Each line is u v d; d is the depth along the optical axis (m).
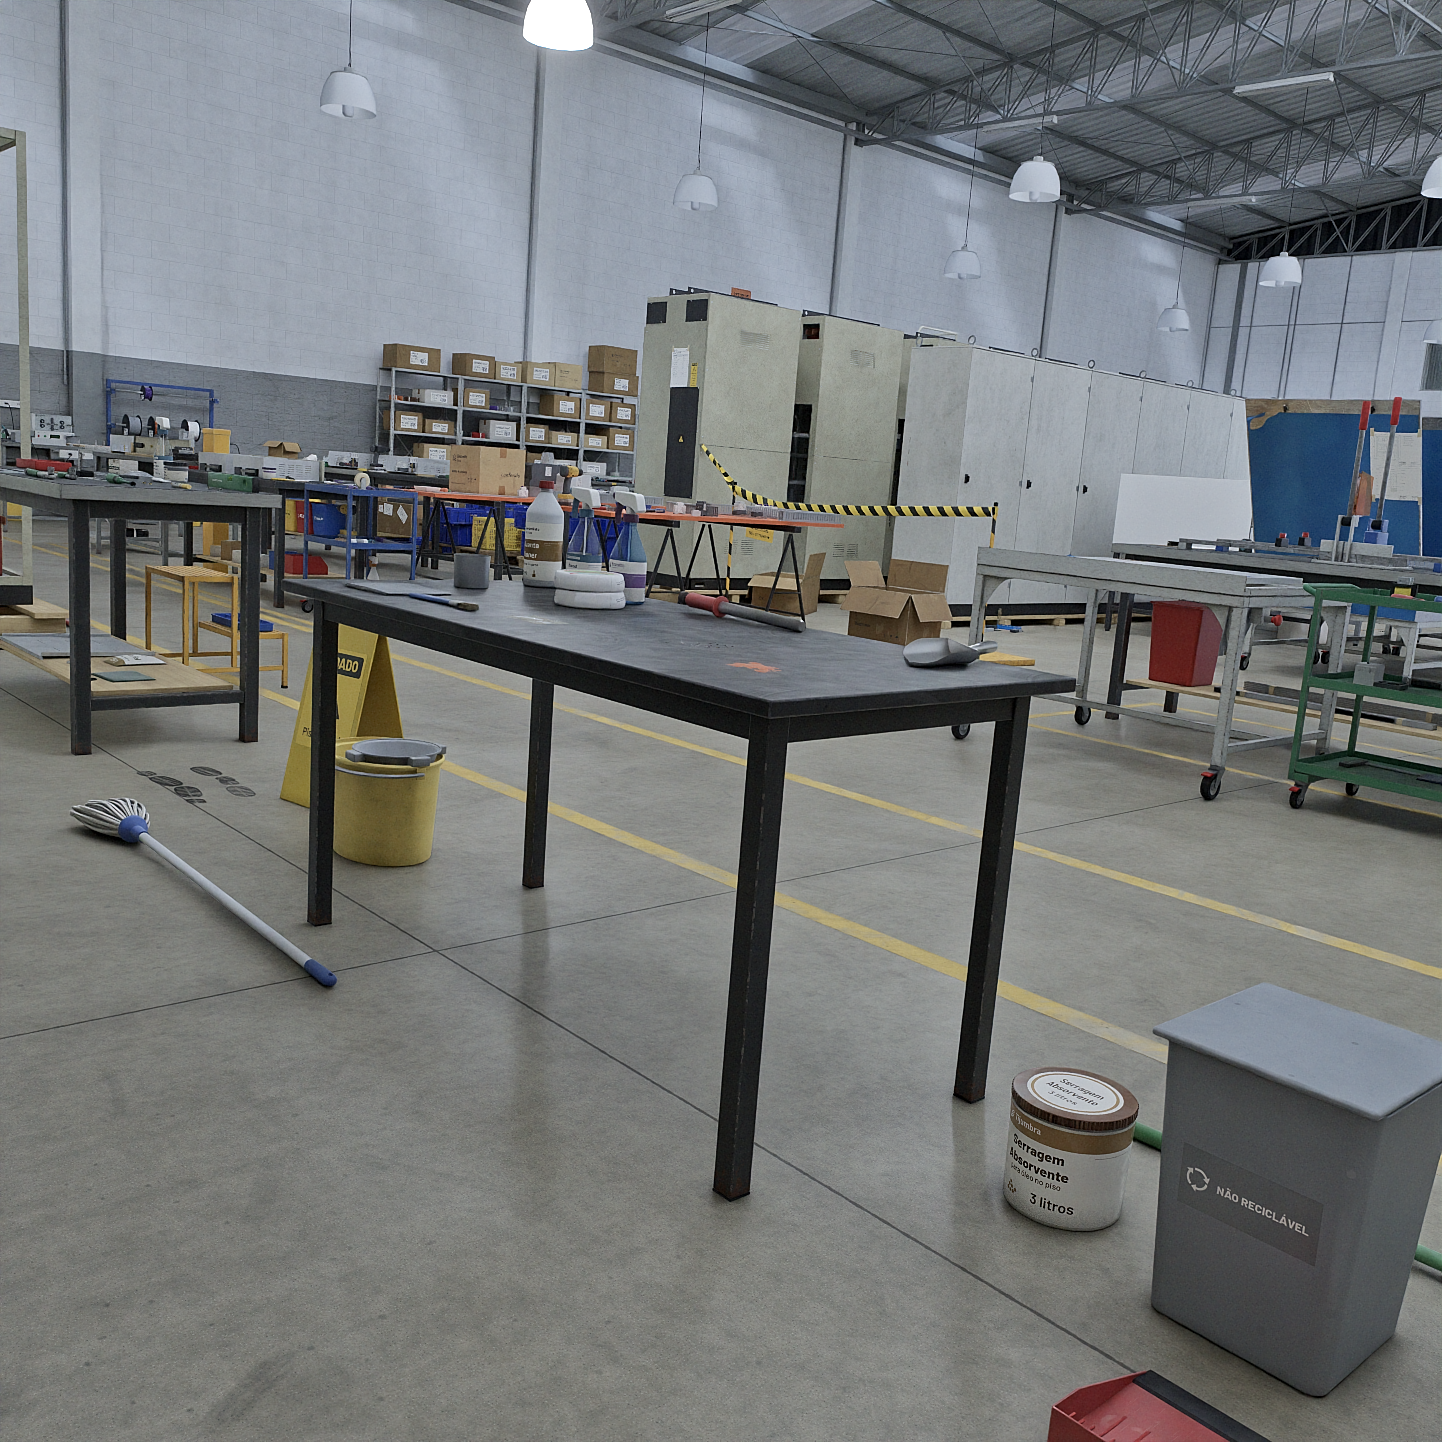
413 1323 1.618
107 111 14.748
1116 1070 2.500
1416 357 27.145
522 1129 2.109
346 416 17.216
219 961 2.693
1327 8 18.587
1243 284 29.672
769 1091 2.305
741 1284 1.747
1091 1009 2.793
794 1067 2.407
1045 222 25.917
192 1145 1.986
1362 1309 1.625
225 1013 2.451
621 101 19.093
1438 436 8.923
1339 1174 1.547
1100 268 27.362
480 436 18.016
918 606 8.182
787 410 11.105
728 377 10.619
